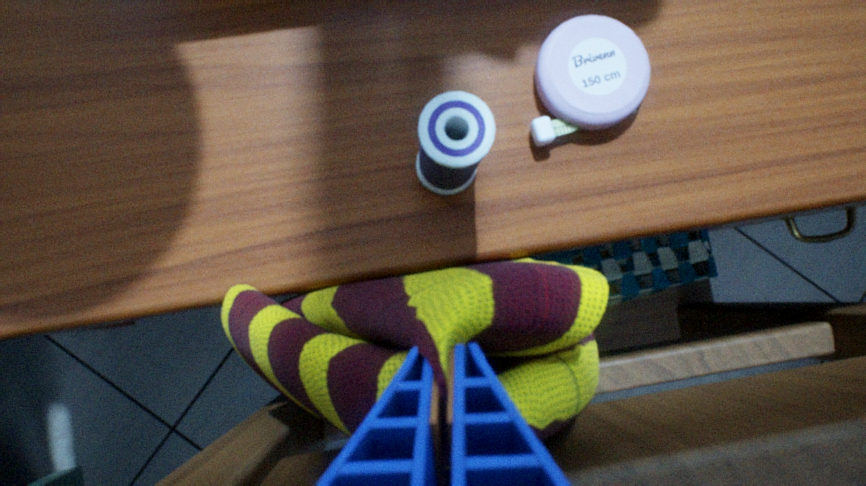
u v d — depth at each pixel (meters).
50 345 0.983
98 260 0.254
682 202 0.267
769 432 0.170
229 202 0.258
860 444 0.165
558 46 0.256
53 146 0.257
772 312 0.423
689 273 0.528
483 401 0.099
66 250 0.254
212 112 0.261
